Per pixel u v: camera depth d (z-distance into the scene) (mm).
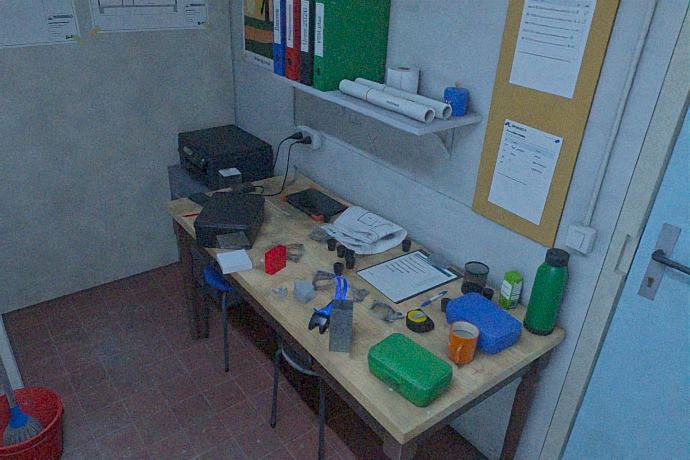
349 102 1802
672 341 1452
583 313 1623
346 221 2203
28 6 2349
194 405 2331
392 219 2242
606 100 1400
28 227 2730
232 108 3149
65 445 2123
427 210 2056
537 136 1576
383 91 1810
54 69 2510
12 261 2751
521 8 1512
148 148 2941
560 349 1726
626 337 1557
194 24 2815
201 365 2550
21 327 2739
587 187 1506
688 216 1337
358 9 1851
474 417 2152
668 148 1313
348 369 1484
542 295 1586
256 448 2148
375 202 2305
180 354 2611
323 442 2029
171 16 2729
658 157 1334
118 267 3126
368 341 1592
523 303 1798
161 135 2956
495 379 1492
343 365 1497
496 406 2033
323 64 1863
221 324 2826
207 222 1985
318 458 2061
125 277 3175
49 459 1989
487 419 2093
